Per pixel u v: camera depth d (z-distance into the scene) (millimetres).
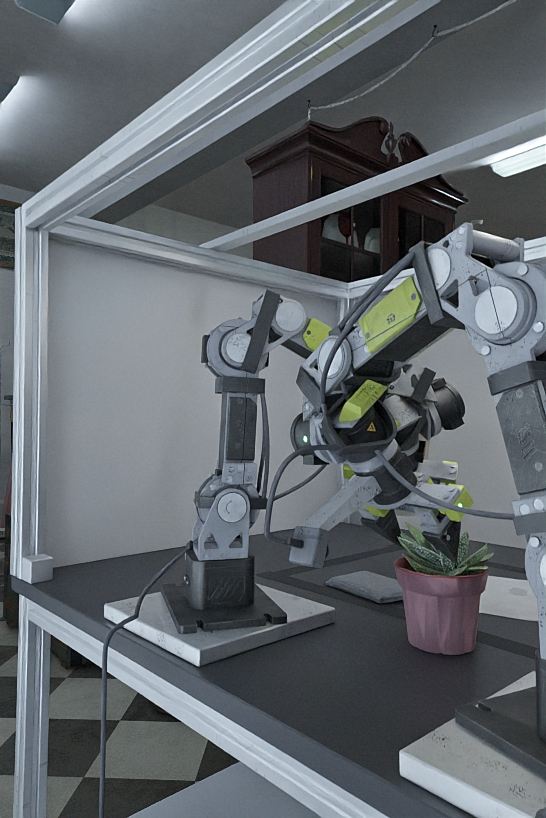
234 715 548
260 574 991
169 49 3425
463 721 461
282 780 513
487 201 6244
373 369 621
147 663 663
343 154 2396
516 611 800
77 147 4625
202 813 1123
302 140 2282
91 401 1090
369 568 1036
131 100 3956
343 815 462
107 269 1117
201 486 766
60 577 974
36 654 978
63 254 1061
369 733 486
